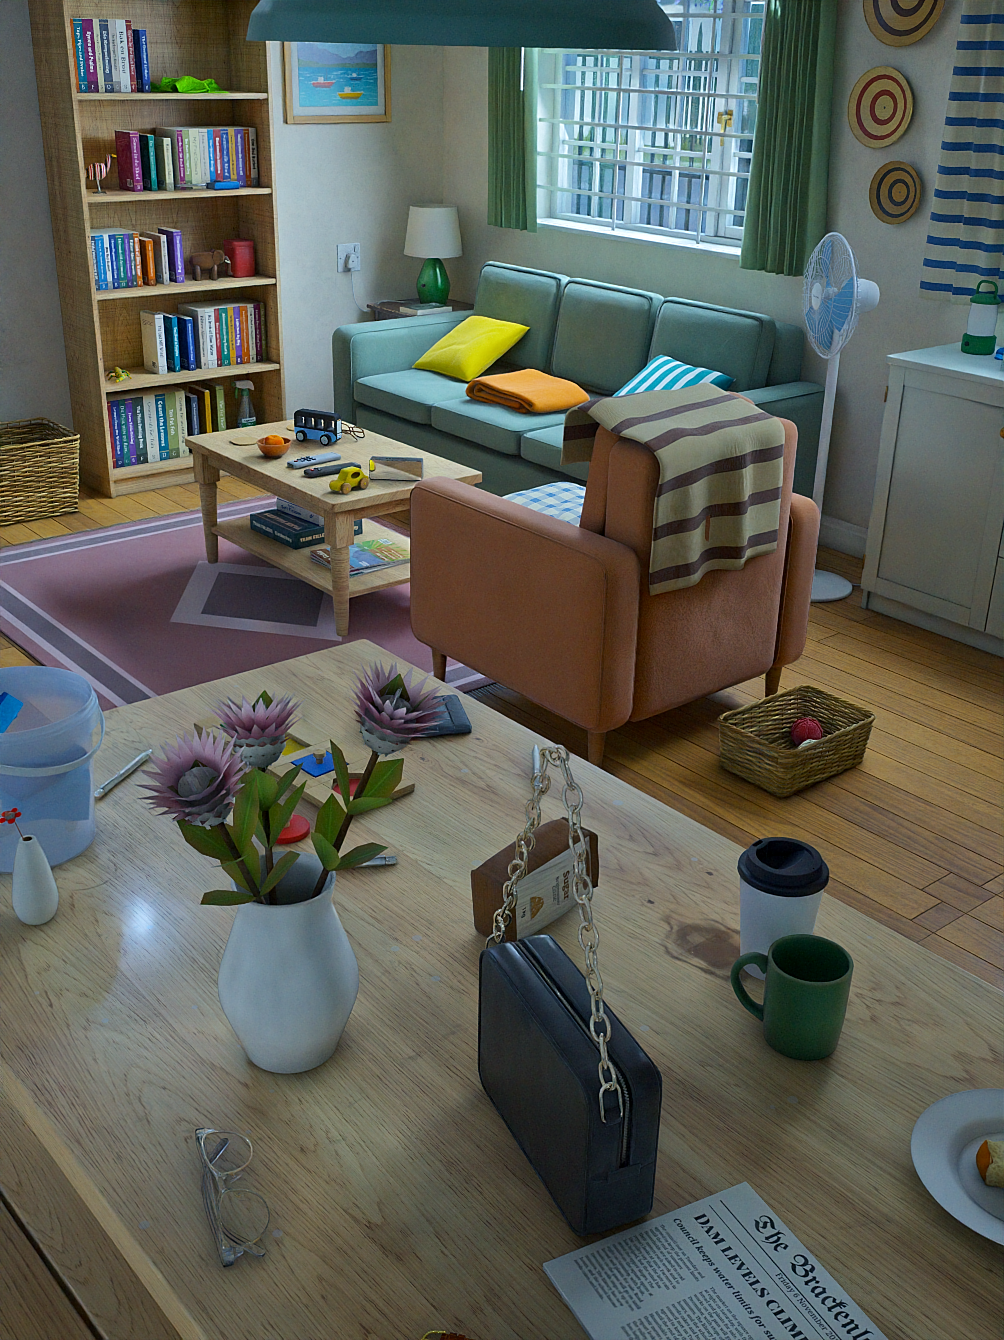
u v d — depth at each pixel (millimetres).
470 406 5137
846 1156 1238
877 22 4405
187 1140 1238
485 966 1249
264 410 5920
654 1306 1079
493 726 2001
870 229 4651
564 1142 1135
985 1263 1132
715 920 1567
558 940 1527
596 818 1769
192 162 5296
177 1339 1413
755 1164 1227
